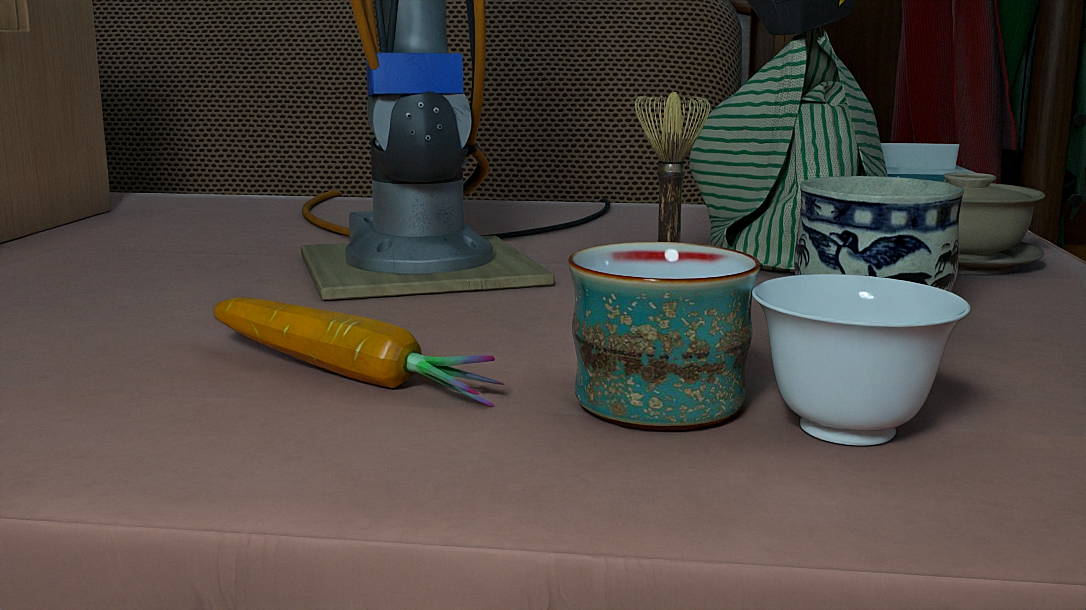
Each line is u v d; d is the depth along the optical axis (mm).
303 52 1533
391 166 714
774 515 383
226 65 1548
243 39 1545
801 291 487
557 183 1506
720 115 850
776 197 826
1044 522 378
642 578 352
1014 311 674
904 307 477
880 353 420
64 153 973
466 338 610
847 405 432
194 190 1575
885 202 575
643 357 451
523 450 442
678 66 1471
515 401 501
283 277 766
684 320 446
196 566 372
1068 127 1296
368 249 750
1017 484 411
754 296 451
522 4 1493
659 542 363
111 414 485
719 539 365
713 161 856
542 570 356
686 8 1467
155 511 386
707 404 459
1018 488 407
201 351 584
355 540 368
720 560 353
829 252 596
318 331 529
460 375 505
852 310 488
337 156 1541
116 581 378
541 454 439
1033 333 623
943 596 341
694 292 442
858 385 427
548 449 444
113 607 381
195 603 377
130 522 379
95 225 976
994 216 761
